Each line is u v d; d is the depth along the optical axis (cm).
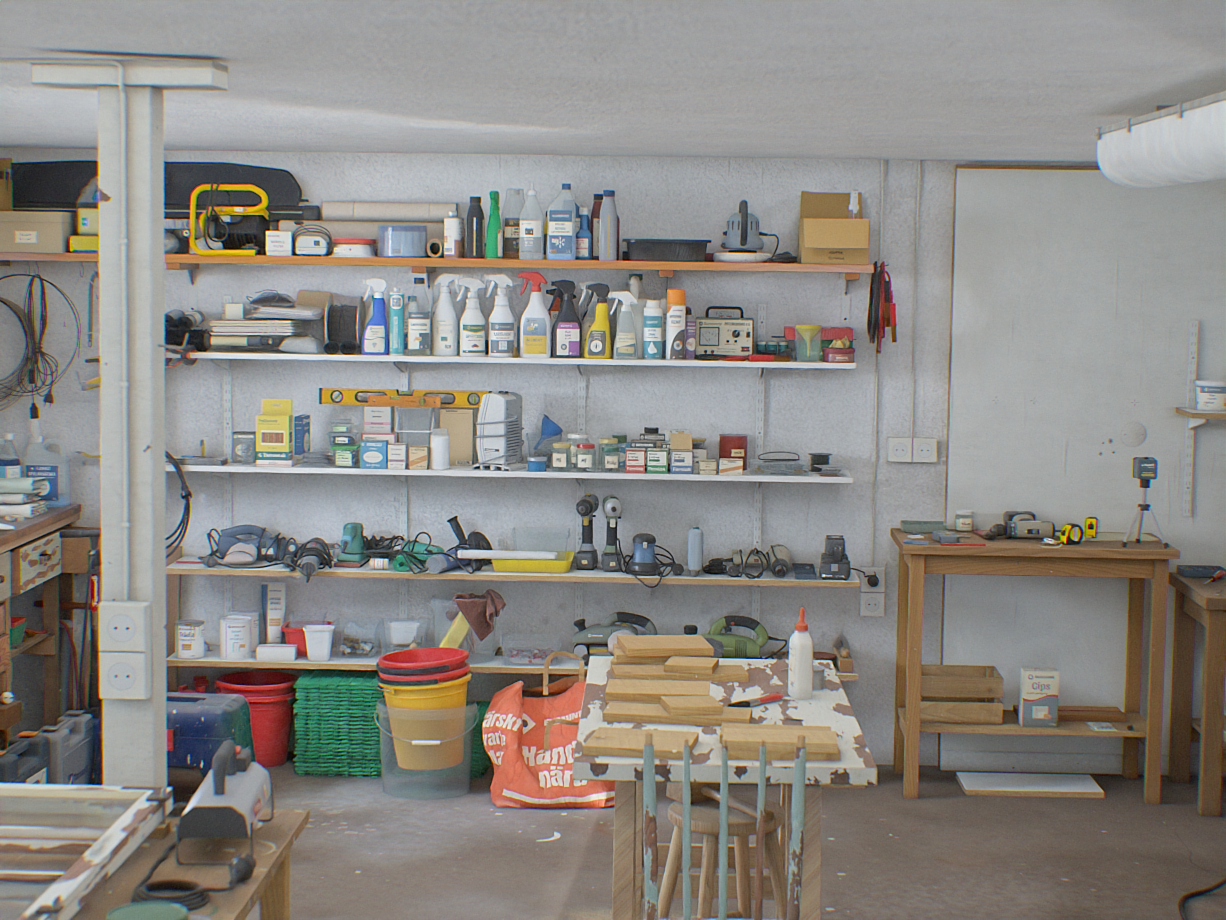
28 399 782.6
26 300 779.2
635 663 560.8
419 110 527.2
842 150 699.9
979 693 740.5
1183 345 759.8
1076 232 757.6
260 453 753.6
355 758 754.7
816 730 483.8
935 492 773.7
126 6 298.7
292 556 761.6
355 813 705.8
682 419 774.6
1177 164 423.0
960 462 766.5
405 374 775.5
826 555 761.4
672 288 770.4
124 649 392.0
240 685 758.2
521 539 780.7
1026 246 758.6
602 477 749.1
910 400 771.0
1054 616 770.4
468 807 715.4
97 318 778.9
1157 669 727.5
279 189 768.7
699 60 371.8
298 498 782.3
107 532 394.2
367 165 770.3
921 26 310.2
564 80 421.1
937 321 768.1
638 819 547.8
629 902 475.0
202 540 784.7
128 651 392.6
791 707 517.5
